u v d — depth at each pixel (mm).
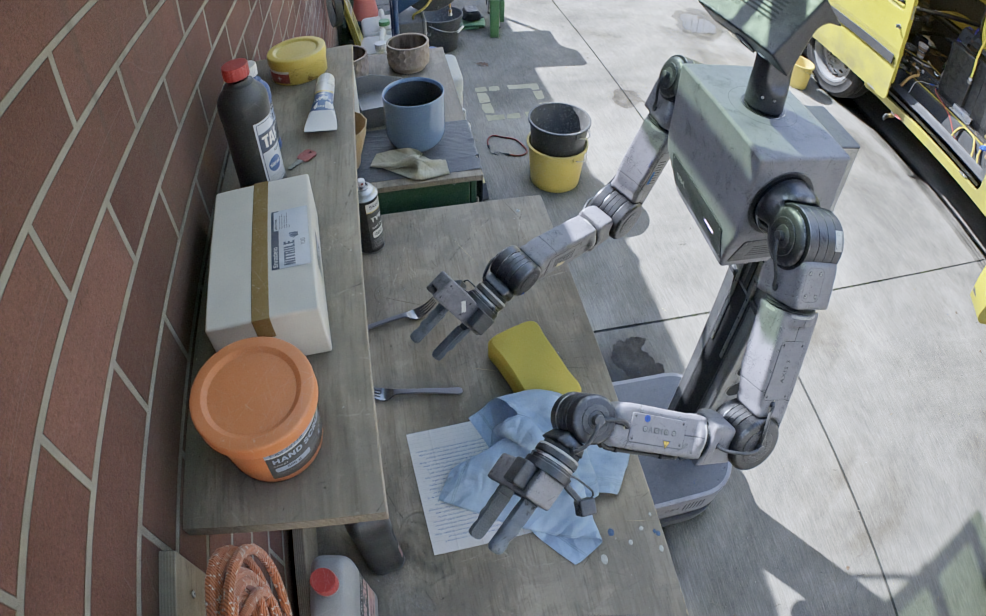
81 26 369
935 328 2336
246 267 609
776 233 801
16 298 286
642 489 1023
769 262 848
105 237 428
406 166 1530
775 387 859
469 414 1127
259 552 474
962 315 2388
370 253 1396
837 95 3639
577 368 1194
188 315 621
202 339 634
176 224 610
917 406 2063
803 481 1893
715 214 965
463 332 1137
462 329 1141
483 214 1485
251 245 630
